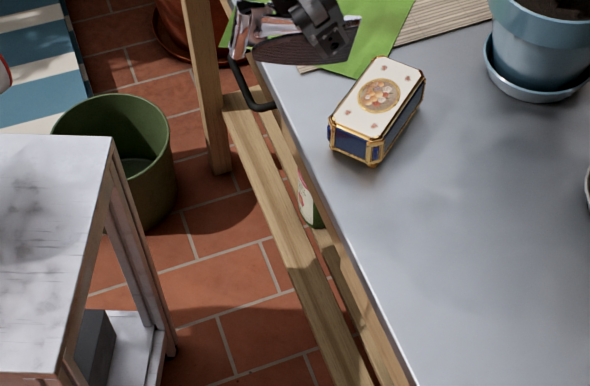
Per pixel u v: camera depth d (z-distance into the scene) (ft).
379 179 2.475
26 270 3.054
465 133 2.575
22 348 2.865
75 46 6.595
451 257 2.303
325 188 2.460
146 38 6.852
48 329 2.905
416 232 2.356
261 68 2.813
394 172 2.490
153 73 6.605
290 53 1.729
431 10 2.906
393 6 2.918
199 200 5.831
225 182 5.922
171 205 5.729
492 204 2.409
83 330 4.331
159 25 6.920
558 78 2.529
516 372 2.095
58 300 2.974
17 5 6.688
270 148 6.104
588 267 2.274
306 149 2.553
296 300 5.325
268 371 5.035
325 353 4.328
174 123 6.277
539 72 2.507
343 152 2.488
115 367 4.555
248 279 5.429
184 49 6.698
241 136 5.250
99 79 6.578
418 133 2.581
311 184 2.864
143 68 6.642
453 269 2.280
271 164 5.106
